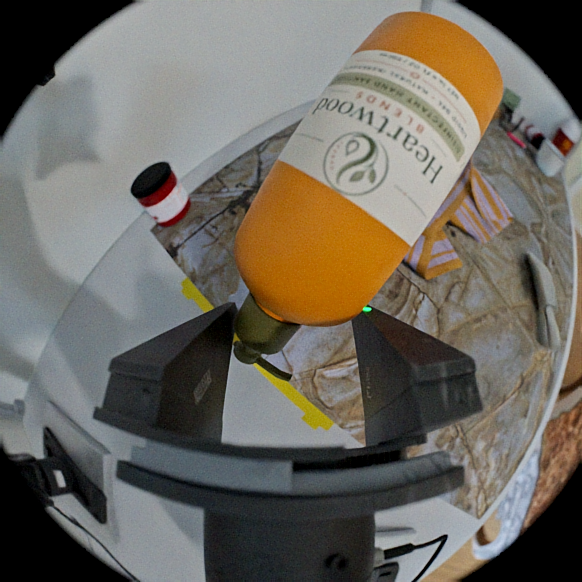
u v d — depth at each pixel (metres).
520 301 0.220
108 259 0.306
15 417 0.180
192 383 0.082
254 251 0.095
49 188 0.163
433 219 0.257
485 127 0.064
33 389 0.229
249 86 0.300
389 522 0.152
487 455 0.160
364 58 0.059
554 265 0.230
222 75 0.249
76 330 0.266
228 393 0.224
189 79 0.219
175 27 0.130
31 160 0.114
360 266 0.088
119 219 0.300
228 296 0.258
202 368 0.093
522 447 0.149
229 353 0.134
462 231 0.264
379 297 0.243
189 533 0.155
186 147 0.313
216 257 0.278
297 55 0.295
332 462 0.060
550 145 0.261
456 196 0.275
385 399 0.082
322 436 0.201
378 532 0.145
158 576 0.106
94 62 0.096
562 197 0.285
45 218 0.179
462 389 0.056
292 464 0.060
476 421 0.180
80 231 0.246
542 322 0.204
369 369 0.107
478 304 0.228
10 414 0.164
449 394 0.056
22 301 0.189
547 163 0.280
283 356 0.230
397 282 0.247
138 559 0.118
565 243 0.241
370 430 0.097
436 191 0.076
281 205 0.086
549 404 0.162
